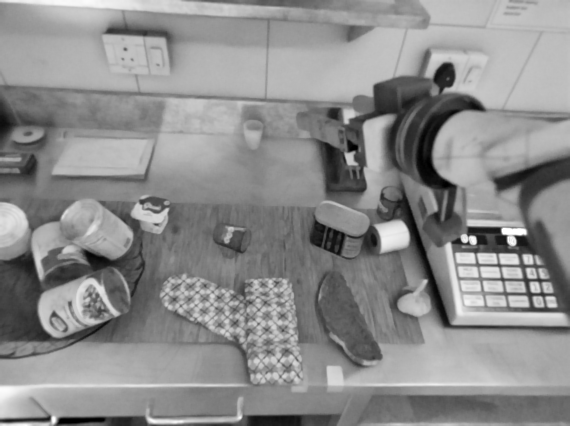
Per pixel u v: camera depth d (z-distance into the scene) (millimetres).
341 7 667
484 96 1018
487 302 686
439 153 274
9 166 882
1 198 846
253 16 657
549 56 950
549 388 660
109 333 658
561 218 164
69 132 1019
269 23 876
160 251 780
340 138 348
